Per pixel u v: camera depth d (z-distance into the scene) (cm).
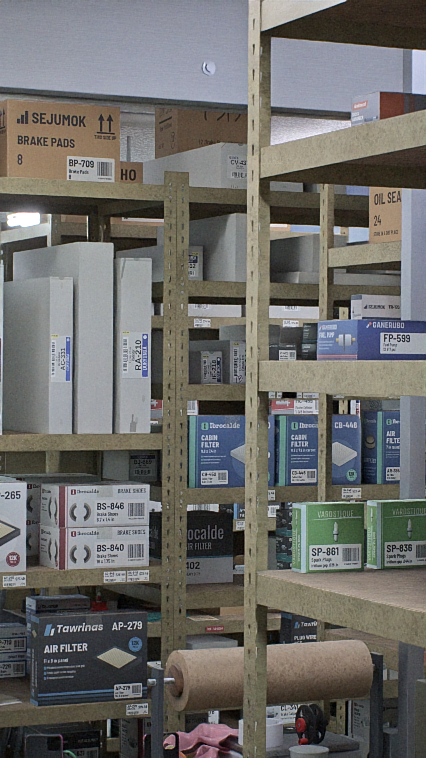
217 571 566.7
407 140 243.4
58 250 543.1
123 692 534.7
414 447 403.3
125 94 406.6
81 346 528.0
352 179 292.8
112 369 532.0
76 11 401.7
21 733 680.7
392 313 459.7
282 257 579.1
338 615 259.6
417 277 403.3
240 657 390.8
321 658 397.7
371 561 291.2
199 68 413.9
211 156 551.5
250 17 285.0
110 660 533.1
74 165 551.1
